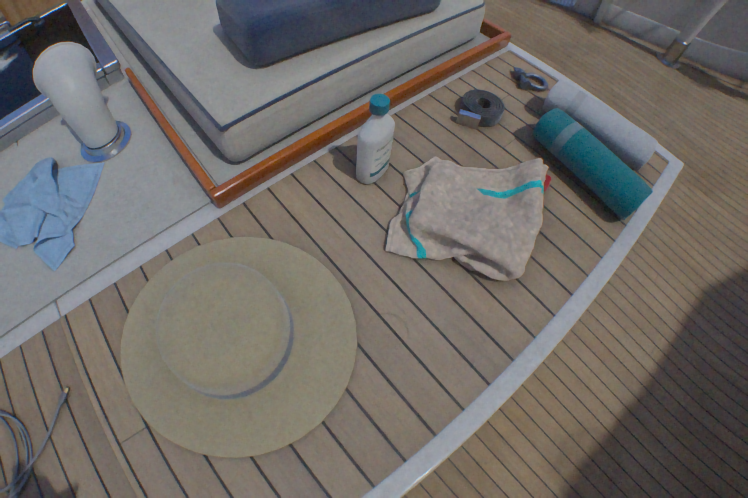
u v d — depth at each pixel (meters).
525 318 0.521
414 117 0.754
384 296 0.555
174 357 0.424
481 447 0.913
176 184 0.691
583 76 1.741
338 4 0.636
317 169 0.692
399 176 0.674
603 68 1.784
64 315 0.557
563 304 0.527
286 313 0.485
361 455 0.439
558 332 0.509
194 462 0.440
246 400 0.468
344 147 0.718
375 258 0.589
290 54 0.674
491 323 0.521
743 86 1.707
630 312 1.073
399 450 0.439
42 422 0.462
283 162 0.679
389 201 0.646
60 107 0.634
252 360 0.422
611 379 0.967
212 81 0.664
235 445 0.446
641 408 0.905
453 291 0.552
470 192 0.613
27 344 0.530
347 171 0.685
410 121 0.748
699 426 0.854
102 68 0.844
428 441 0.443
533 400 0.967
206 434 0.452
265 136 0.680
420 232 0.576
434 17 0.759
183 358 0.421
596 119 0.643
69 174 0.724
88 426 0.463
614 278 1.145
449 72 0.812
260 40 0.615
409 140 0.720
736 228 1.204
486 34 0.916
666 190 0.634
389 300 0.551
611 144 0.639
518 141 0.708
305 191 0.666
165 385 0.484
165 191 0.684
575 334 1.058
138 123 0.793
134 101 0.838
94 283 0.593
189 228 0.643
